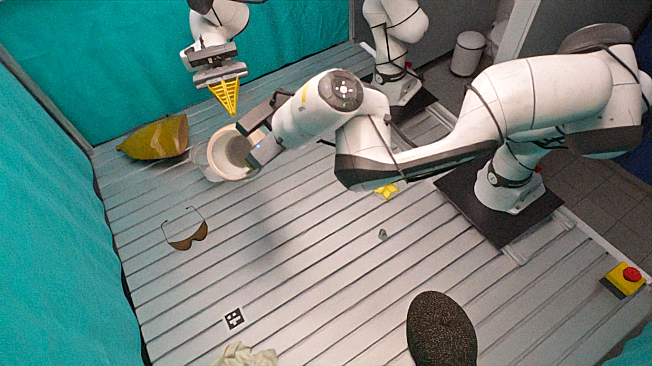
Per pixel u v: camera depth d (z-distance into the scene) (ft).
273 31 5.079
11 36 3.555
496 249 3.660
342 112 1.740
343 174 1.940
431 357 2.768
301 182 4.266
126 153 4.465
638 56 5.816
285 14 5.003
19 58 3.715
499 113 1.743
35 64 3.818
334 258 3.688
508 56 4.025
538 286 3.424
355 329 3.290
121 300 3.379
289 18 5.072
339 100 1.730
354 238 3.811
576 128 1.955
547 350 3.102
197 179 4.367
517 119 1.753
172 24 4.273
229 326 3.345
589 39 1.847
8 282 2.030
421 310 2.972
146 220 4.100
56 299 2.380
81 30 3.844
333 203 4.074
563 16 3.933
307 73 5.443
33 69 3.842
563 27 4.117
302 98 1.818
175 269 3.744
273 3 4.820
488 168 3.641
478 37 8.450
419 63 8.758
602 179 7.145
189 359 3.198
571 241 3.672
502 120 1.752
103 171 4.512
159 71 4.564
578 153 1.998
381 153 1.909
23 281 2.155
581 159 7.454
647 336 2.860
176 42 4.441
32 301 2.152
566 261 3.552
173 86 4.818
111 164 4.573
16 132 3.095
